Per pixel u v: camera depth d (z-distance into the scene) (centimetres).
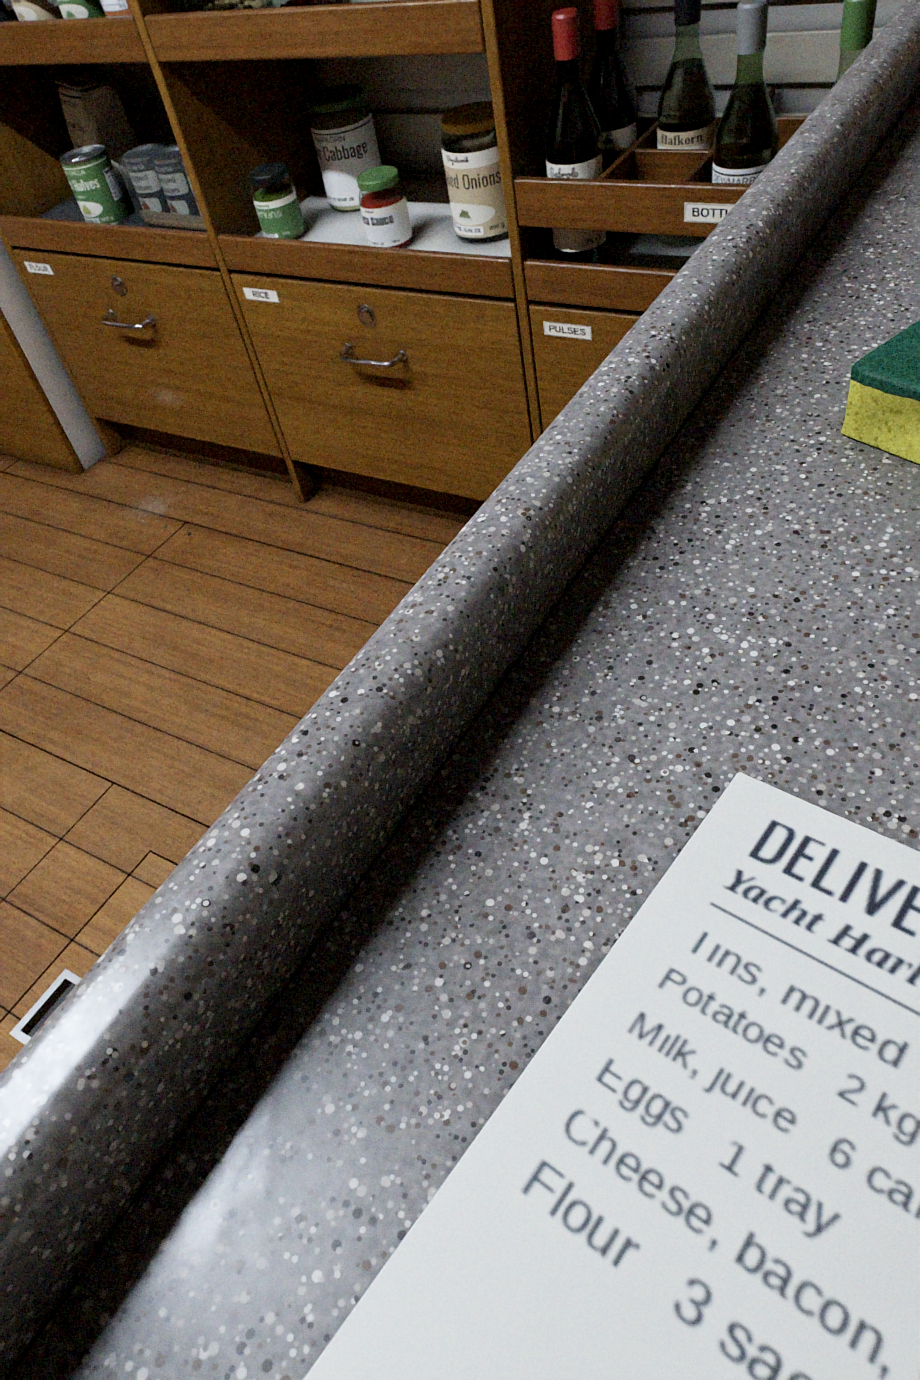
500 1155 17.1
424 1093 18.3
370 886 21.7
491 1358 15.1
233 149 158.7
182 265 171.0
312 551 187.2
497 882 21.2
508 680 25.4
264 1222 17.2
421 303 147.8
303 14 125.8
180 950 18.1
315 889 20.4
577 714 24.2
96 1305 16.8
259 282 162.4
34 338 203.7
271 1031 19.7
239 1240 17.1
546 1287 15.6
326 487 199.3
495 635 24.4
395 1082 18.6
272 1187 17.6
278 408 182.2
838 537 27.0
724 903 19.7
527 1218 16.3
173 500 208.2
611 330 133.9
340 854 20.9
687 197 116.2
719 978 18.6
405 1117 18.1
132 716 163.8
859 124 40.7
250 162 162.4
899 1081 16.8
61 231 179.7
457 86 158.0
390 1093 18.4
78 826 148.8
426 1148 17.6
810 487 28.7
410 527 187.1
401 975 20.1
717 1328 14.9
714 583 26.6
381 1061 18.9
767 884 19.8
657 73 141.2
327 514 194.8
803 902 19.4
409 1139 17.8
